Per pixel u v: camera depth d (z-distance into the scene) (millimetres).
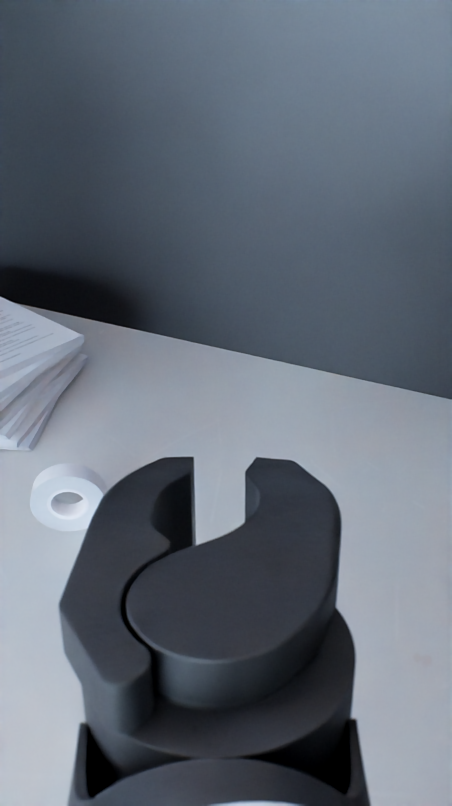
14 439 721
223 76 762
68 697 487
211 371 907
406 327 841
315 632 142
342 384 893
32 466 715
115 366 907
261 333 926
